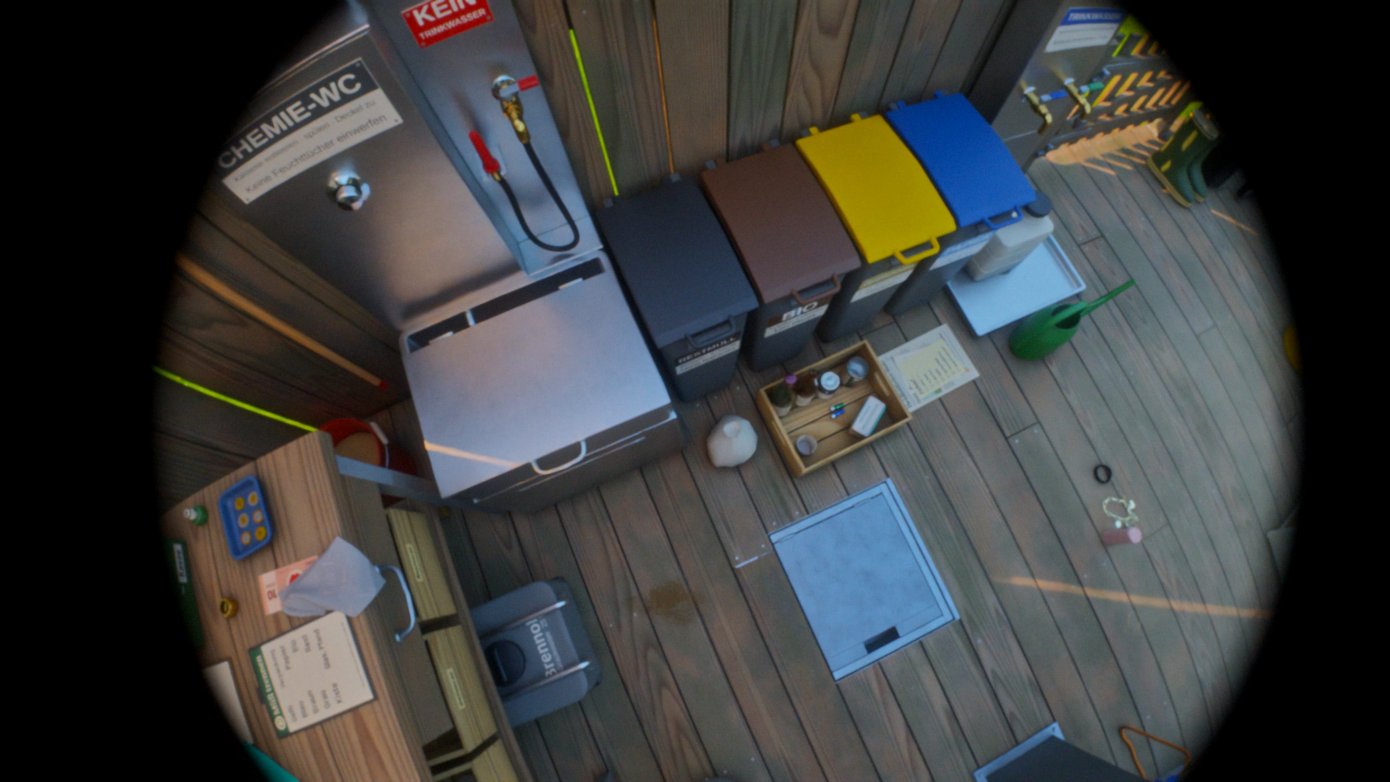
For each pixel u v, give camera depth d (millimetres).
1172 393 1764
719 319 1139
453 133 882
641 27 878
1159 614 1568
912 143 1249
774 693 1512
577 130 1041
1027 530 1637
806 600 1584
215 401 1195
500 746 1082
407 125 726
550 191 987
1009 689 1515
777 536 1629
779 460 1686
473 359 1157
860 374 1729
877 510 1653
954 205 1210
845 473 1678
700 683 1517
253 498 758
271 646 705
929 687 1518
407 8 635
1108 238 1923
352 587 732
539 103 908
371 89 640
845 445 1690
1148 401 1754
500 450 1107
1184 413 1745
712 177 1220
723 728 1486
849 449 1554
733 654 1538
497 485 1188
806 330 1522
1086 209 1955
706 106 1128
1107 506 1658
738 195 1202
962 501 1659
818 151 1242
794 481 1669
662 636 1549
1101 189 1985
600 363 1158
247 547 741
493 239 1052
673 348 1197
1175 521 1646
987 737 1479
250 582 731
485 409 1129
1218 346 1818
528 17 769
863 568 1609
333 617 721
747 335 1547
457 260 1059
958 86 1401
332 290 1120
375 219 859
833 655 1545
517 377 1148
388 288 1034
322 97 608
